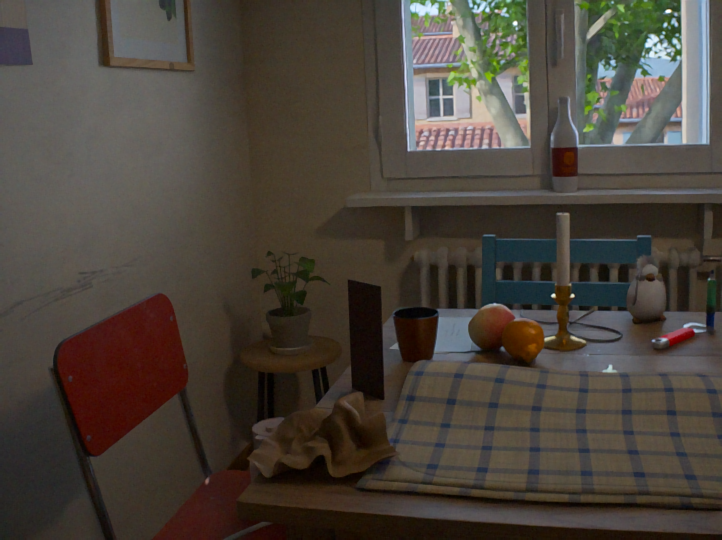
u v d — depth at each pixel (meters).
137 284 1.949
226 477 1.558
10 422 1.478
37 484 1.552
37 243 1.568
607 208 2.376
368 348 1.144
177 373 1.520
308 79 2.542
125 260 1.895
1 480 1.446
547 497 0.812
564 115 2.265
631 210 2.358
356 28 2.470
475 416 1.027
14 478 1.483
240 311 2.570
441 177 2.491
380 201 2.391
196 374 2.261
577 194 2.239
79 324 1.709
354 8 2.460
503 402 1.051
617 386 1.074
